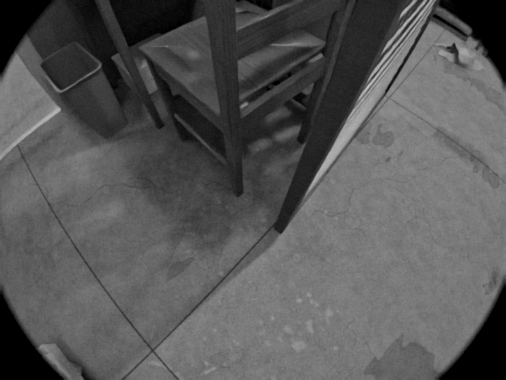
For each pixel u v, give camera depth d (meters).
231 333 0.720
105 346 0.688
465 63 1.322
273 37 0.434
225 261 0.819
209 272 0.803
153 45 0.650
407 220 0.889
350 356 0.688
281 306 0.757
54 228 0.858
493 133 1.103
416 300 0.758
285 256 0.829
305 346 0.704
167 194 0.929
